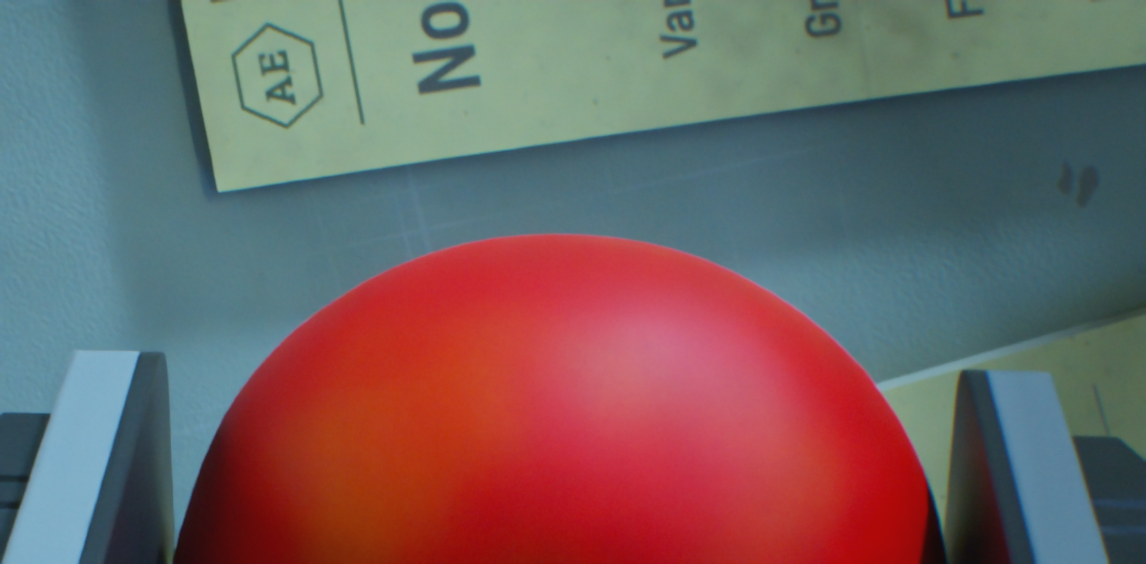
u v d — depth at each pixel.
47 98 0.362
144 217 0.365
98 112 0.362
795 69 0.344
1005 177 0.348
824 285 0.355
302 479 0.222
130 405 0.229
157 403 0.236
